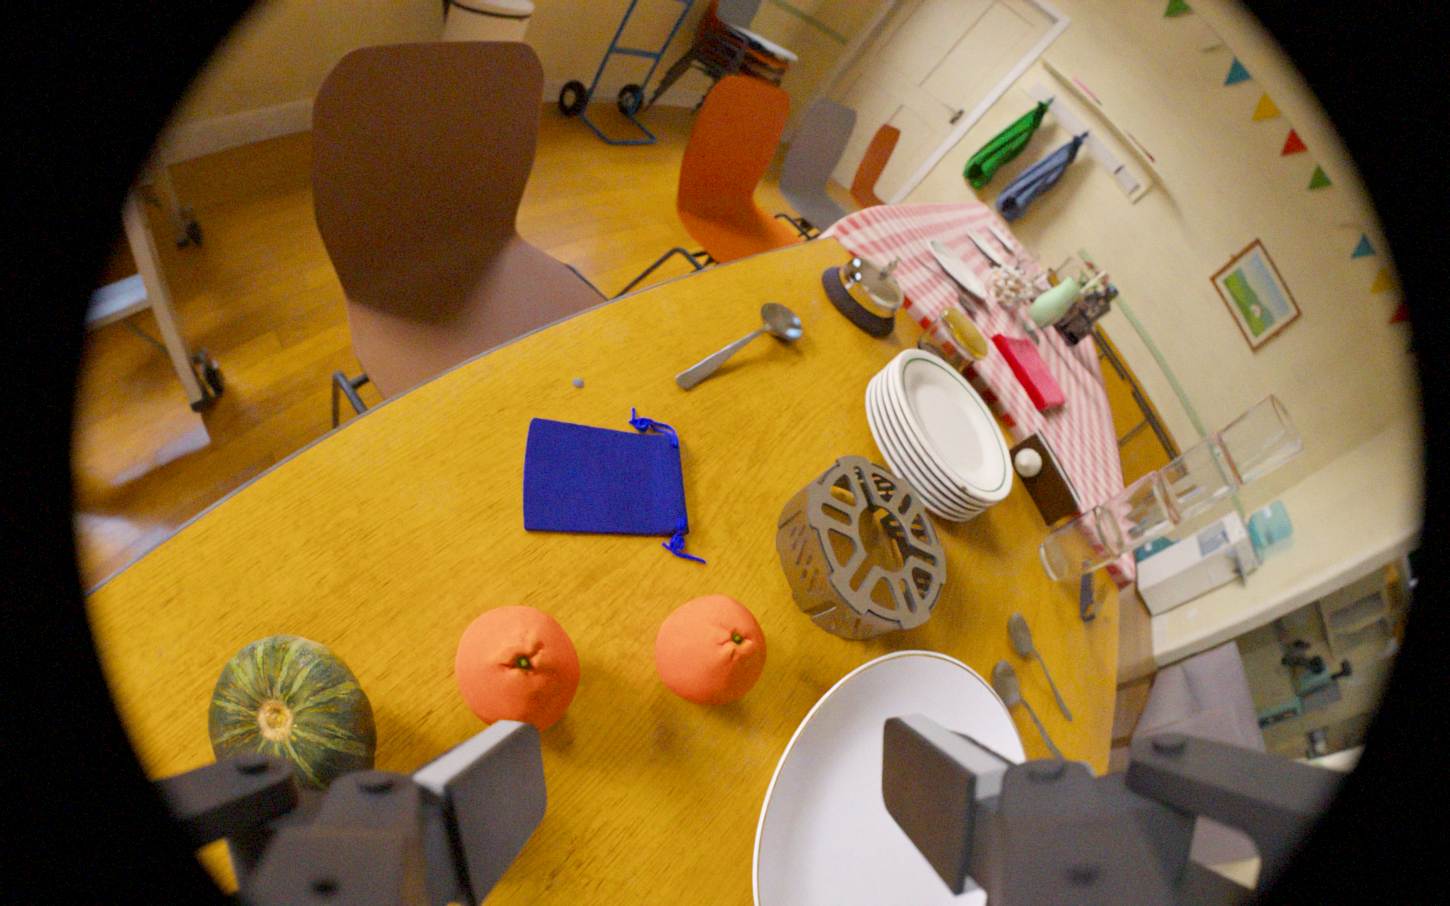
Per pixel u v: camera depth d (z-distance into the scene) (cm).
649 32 191.7
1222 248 189.5
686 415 35.0
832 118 133.5
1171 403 256.0
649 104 229.1
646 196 182.4
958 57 230.9
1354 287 136.9
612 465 29.5
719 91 83.3
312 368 81.0
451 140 50.5
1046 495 57.5
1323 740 238.4
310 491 18.6
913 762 7.1
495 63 46.6
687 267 169.4
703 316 41.6
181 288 63.6
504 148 59.4
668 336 38.1
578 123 191.4
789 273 53.6
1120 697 192.5
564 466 27.7
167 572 12.0
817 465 39.5
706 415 36.0
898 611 30.0
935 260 90.0
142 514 45.7
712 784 22.7
